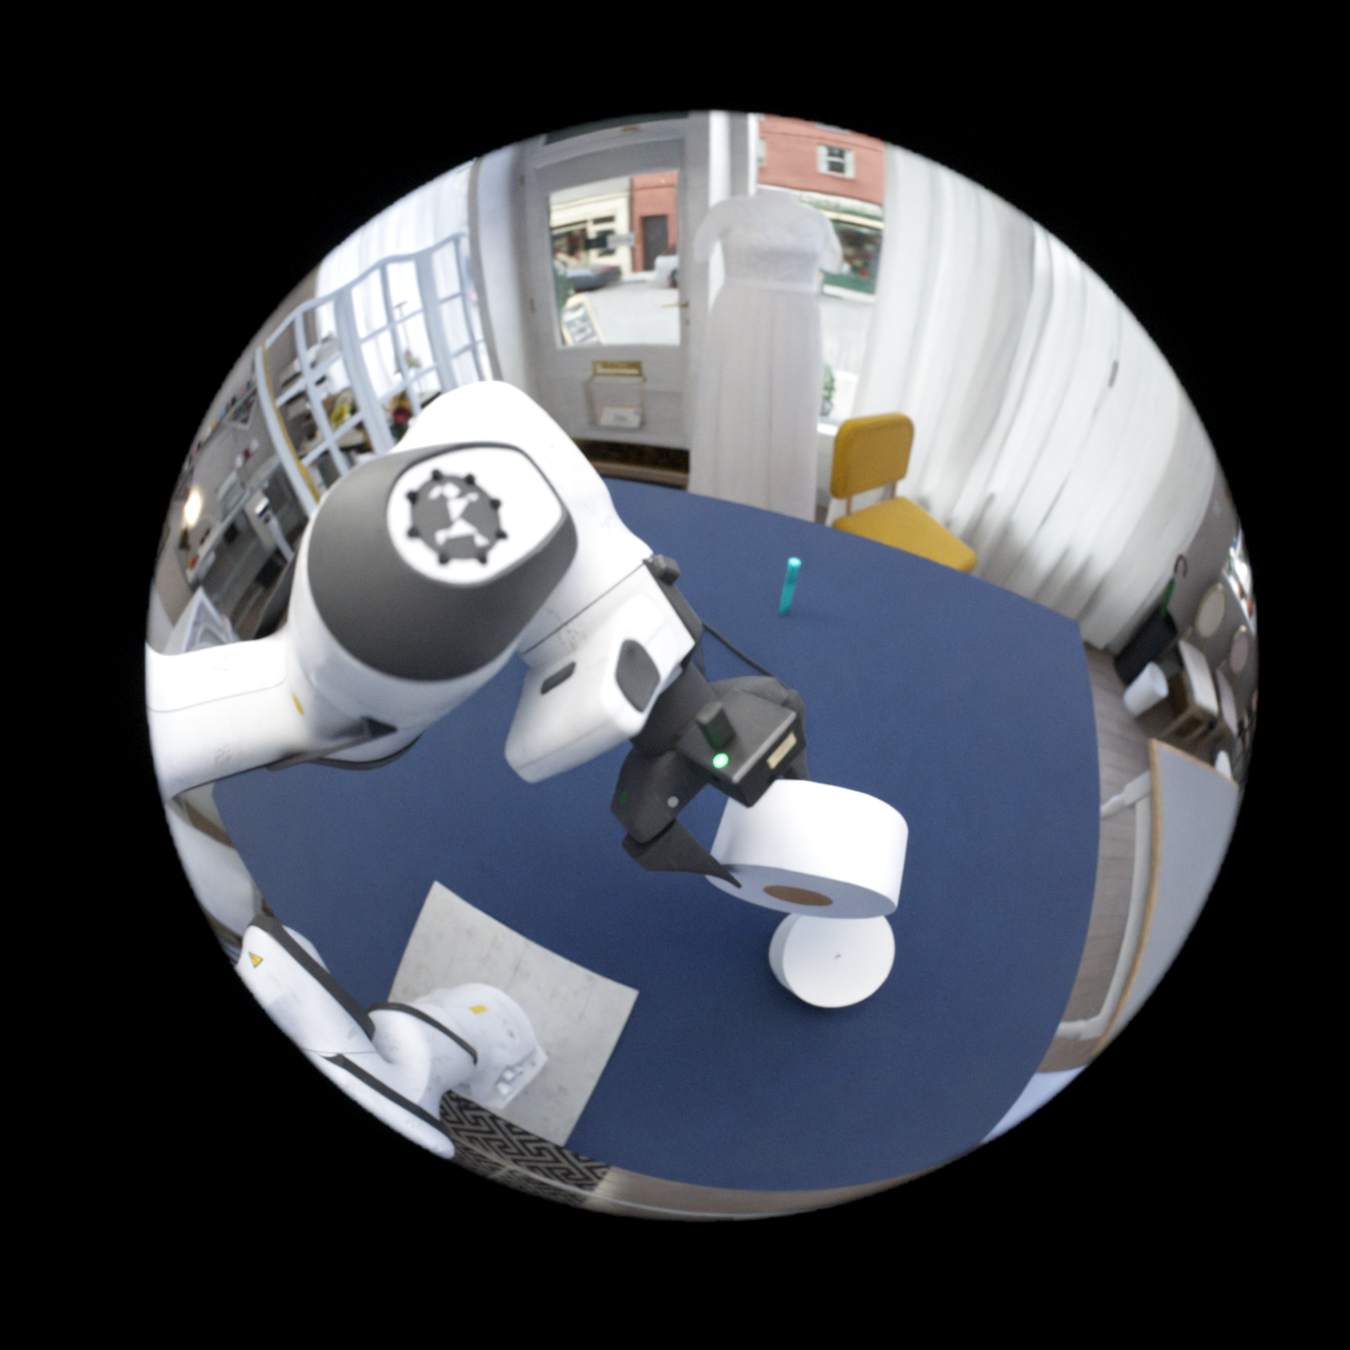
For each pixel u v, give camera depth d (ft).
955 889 1.655
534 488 0.469
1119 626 4.764
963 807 1.882
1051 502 4.180
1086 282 1.291
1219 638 3.385
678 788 0.755
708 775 0.628
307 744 0.464
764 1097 1.149
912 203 1.837
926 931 1.558
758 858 0.839
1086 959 2.807
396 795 1.883
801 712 0.915
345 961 1.301
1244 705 3.131
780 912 1.660
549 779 1.987
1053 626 2.554
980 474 4.343
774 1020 1.381
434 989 1.323
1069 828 1.742
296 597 0.302
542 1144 1.965
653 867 0.756
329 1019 0.407
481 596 0.375
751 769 0.575
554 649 0.626
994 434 3.820
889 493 5.391
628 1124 1.044
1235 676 3.275
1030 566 5.066
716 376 3.760
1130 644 4.829
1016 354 2.881
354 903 1.513
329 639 0.294
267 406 2.049
